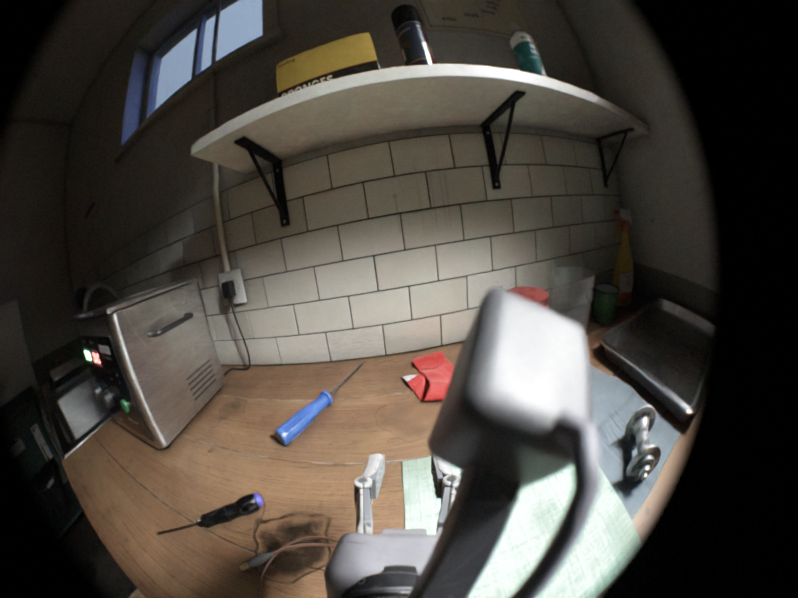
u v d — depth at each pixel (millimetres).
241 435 350
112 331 232
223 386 520
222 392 493
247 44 431
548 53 332
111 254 671
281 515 203
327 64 301
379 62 437
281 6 421
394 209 492
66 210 746
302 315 565
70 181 693
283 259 546
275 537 172
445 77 257
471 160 447
